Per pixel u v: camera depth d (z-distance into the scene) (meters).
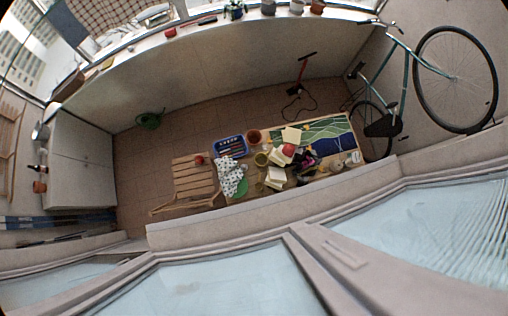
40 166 0.658
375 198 0.849
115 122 1.626
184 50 1.120
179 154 1.838
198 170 1.350
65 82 0.722
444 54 0.587
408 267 0.216
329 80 2.051
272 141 1.101
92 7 0.263
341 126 1.137
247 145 1.098
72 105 0.992
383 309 0.145
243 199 1.041
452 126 0.584
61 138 0.918
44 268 0.388
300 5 0.854
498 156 0.226
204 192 1.322
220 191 1.276
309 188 0.961
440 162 0.630
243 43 1.239
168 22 0.866
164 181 1.784
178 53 1.126
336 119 1.145
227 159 0.927
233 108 1.942
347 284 0.264
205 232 0.897
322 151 1.101
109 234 1.361
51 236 0.711
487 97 0.348
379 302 0.160
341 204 0.938
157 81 1.341
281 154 0.988
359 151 1.110
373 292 0.189
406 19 0.749
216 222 0.909
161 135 1.872
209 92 1.814
